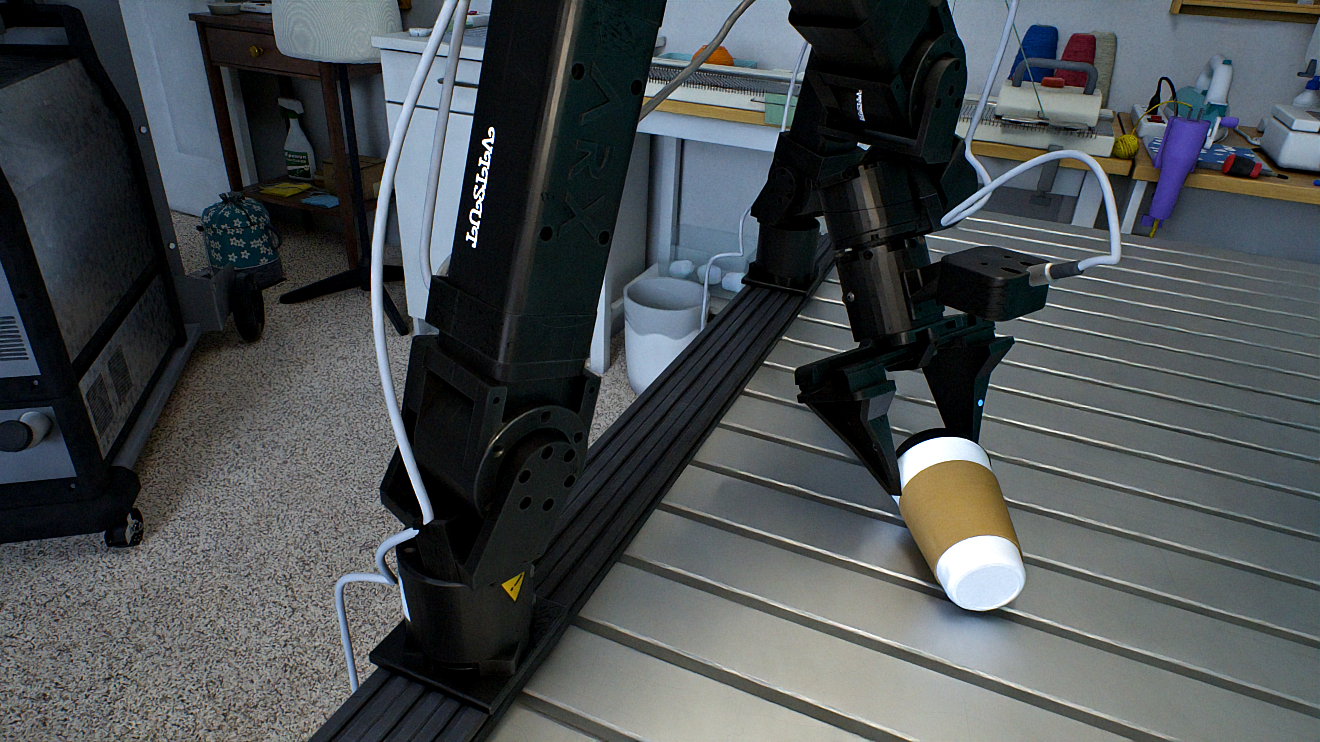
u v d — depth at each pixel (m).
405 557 0.363
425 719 0.365
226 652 1.303
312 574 1.465
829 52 0.450
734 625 0.451
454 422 0.342
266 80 2.866
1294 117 1.368
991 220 1.151
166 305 1.842
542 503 0.348
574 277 0.330
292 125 2.763
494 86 0.312
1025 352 0.777
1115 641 0.455
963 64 0.462
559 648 0.430
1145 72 1.822
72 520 1.393
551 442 0.338
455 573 0.344
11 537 1.378
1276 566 0.519
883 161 0.489
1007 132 1.466
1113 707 0.415
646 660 0.426
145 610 1.369
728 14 2.135
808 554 0.515
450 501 0.385
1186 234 1.847
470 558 0.338
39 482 1.404
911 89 0.449
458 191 2.011
